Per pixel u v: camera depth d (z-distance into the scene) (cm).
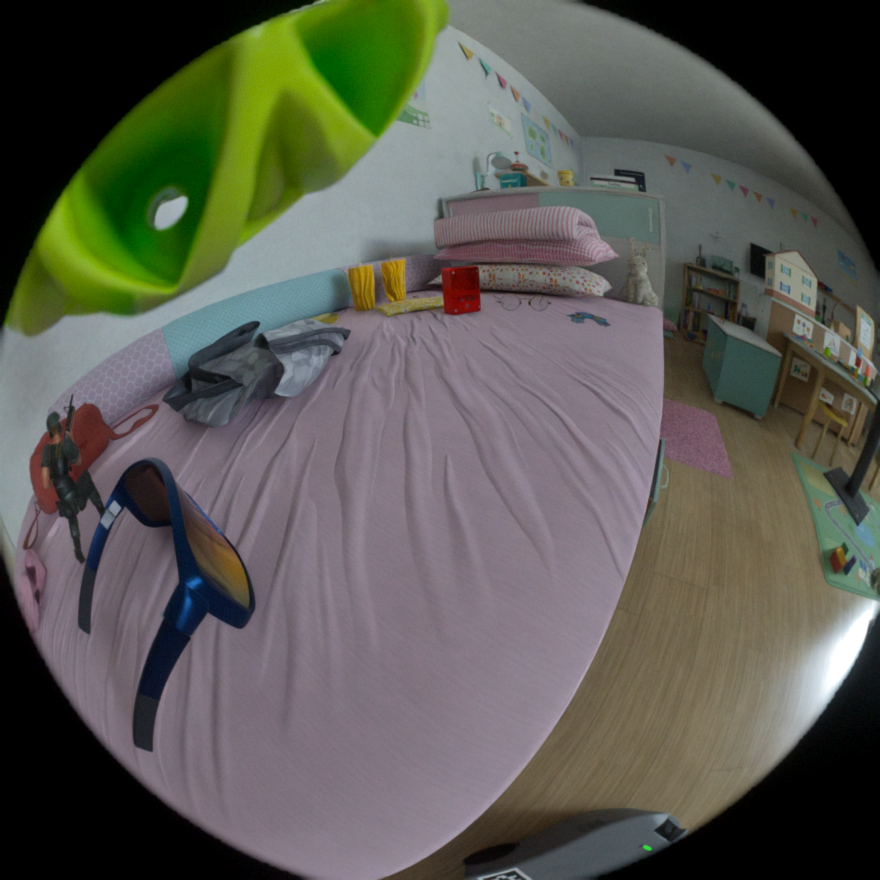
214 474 19.8
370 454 20.5
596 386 27.7
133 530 13.8
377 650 9.8
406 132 80.8
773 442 99.0
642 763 23.4
